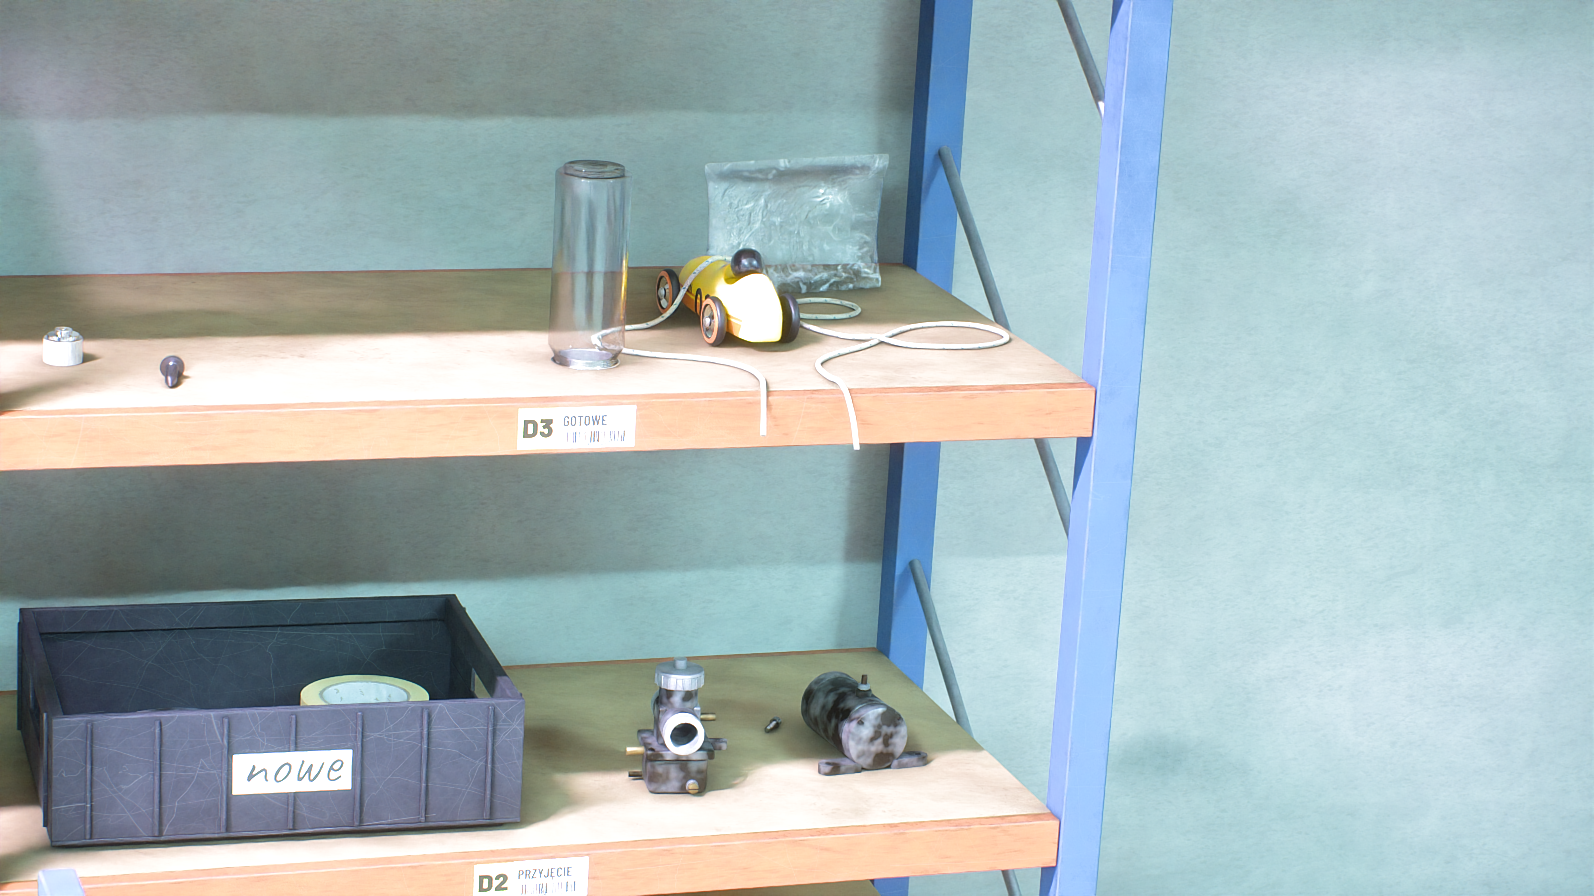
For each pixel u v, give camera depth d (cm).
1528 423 394.5
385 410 298.5
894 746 338.4
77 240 339.0
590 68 350.4
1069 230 371.0
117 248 340.4
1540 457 396.1
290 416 296.1
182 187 340.8
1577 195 388.9
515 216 351.9
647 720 347.9
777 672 363.8
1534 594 400.6
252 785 309.9
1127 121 312.6
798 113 358.3
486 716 314.8
